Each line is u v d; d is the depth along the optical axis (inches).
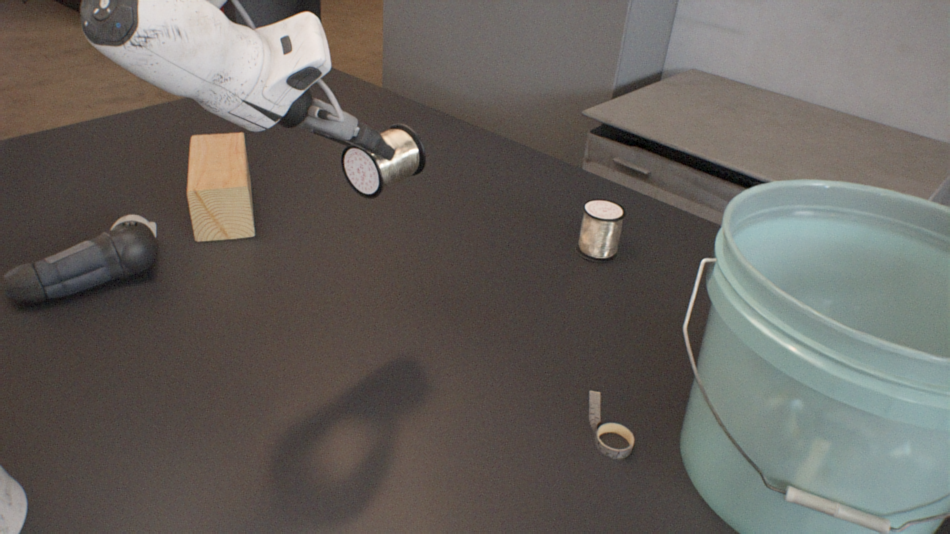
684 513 29.01
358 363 35.16
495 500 28.84
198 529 26.70
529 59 79.79
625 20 70.28
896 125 66.78
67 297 37.80
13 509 25.99
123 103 135.49
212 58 24.44
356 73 160.18
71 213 44.97
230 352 35.12
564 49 76.22
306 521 27.34
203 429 30.83
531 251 45.31
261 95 26.45
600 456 31.25
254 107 26.63
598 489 29.71
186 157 52.84
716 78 74.26
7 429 30.01
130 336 35.56
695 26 76.36
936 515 24.26
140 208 46.13
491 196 51.27
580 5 73.06
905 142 62.59
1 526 25.20
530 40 78.79
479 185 52.61
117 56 23.17
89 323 36.16
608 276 43.52
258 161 53.19
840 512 24.67
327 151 55.58
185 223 44.99
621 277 43.54
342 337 36.74
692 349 38.10
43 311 36.68
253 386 33.26
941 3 61.21
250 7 112.52
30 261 40.29
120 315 36.88
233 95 25.89
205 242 43.32
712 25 75.10
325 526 27.22
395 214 48.00
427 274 42.21
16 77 142.56
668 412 33.90
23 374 32.79
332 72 71.31
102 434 30.17
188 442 30.16
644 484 30.12
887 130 64.84
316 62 26.15
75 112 130.25
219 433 30.71
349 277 41.34
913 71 64.35
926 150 61.34
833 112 67.93
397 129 35.17
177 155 53.01
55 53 156.24
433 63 90.07
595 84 75.15
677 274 44.31
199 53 24.04
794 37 70.09
